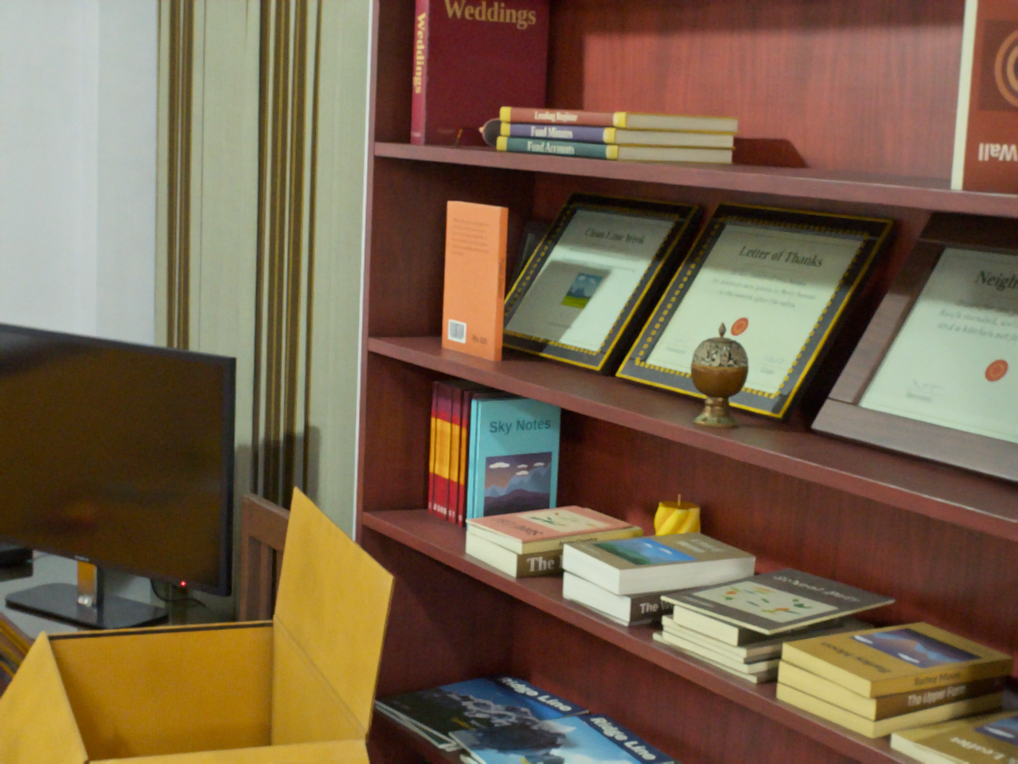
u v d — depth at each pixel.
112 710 3.197
